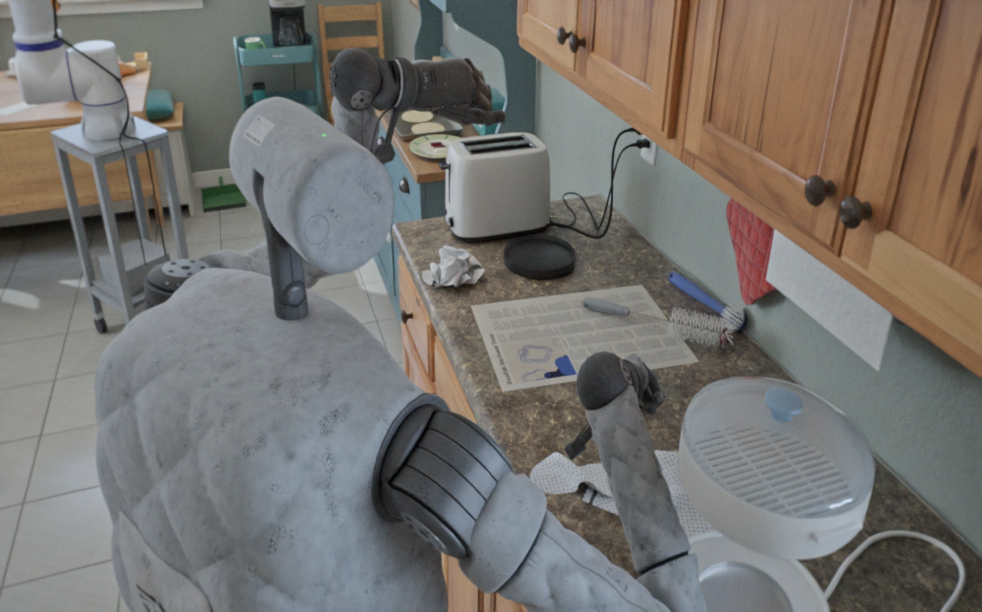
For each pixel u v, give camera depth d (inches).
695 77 44.90
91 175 130.69
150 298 39.46
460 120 44.70
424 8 139.10
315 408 29.41
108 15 164.41
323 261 30.21
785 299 58.91
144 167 133.18
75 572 90.46
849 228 33.51
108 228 115.67
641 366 41.87
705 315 66.30
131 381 31.93
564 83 93.43
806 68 36.53
